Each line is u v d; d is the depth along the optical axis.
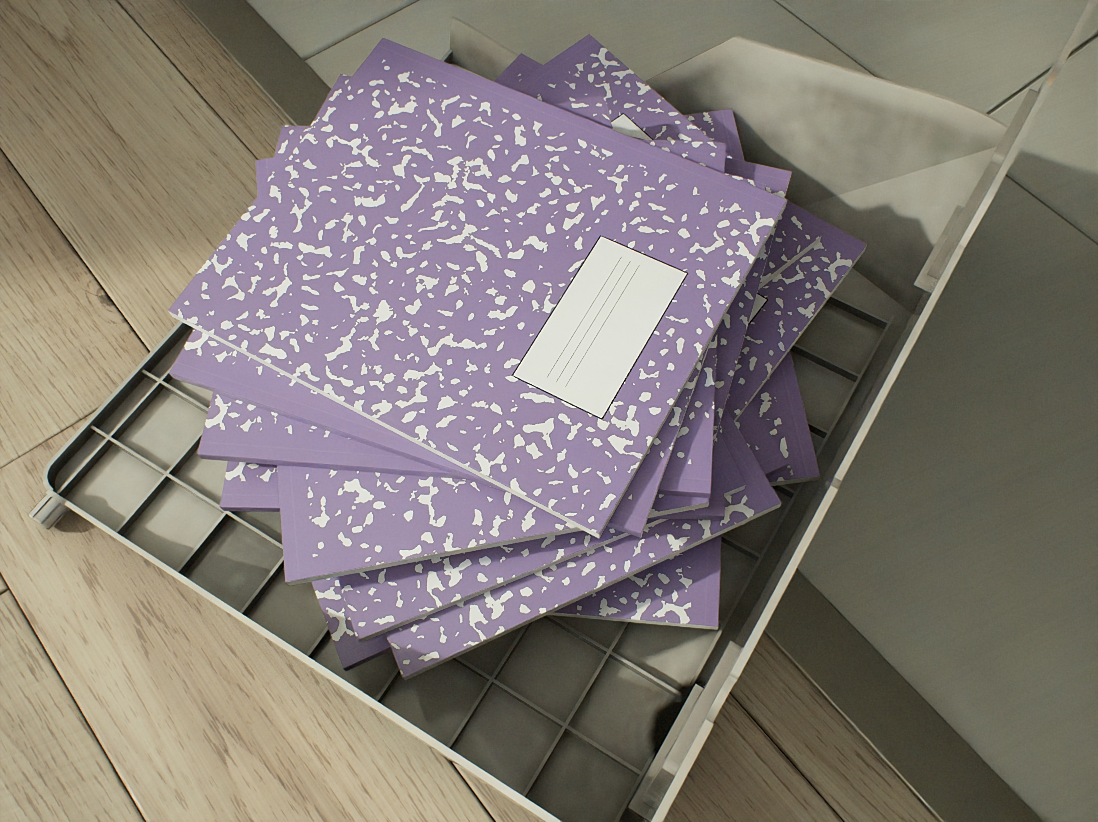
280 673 0.507
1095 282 0.621
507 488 0.440
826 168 0.597
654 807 0.319
